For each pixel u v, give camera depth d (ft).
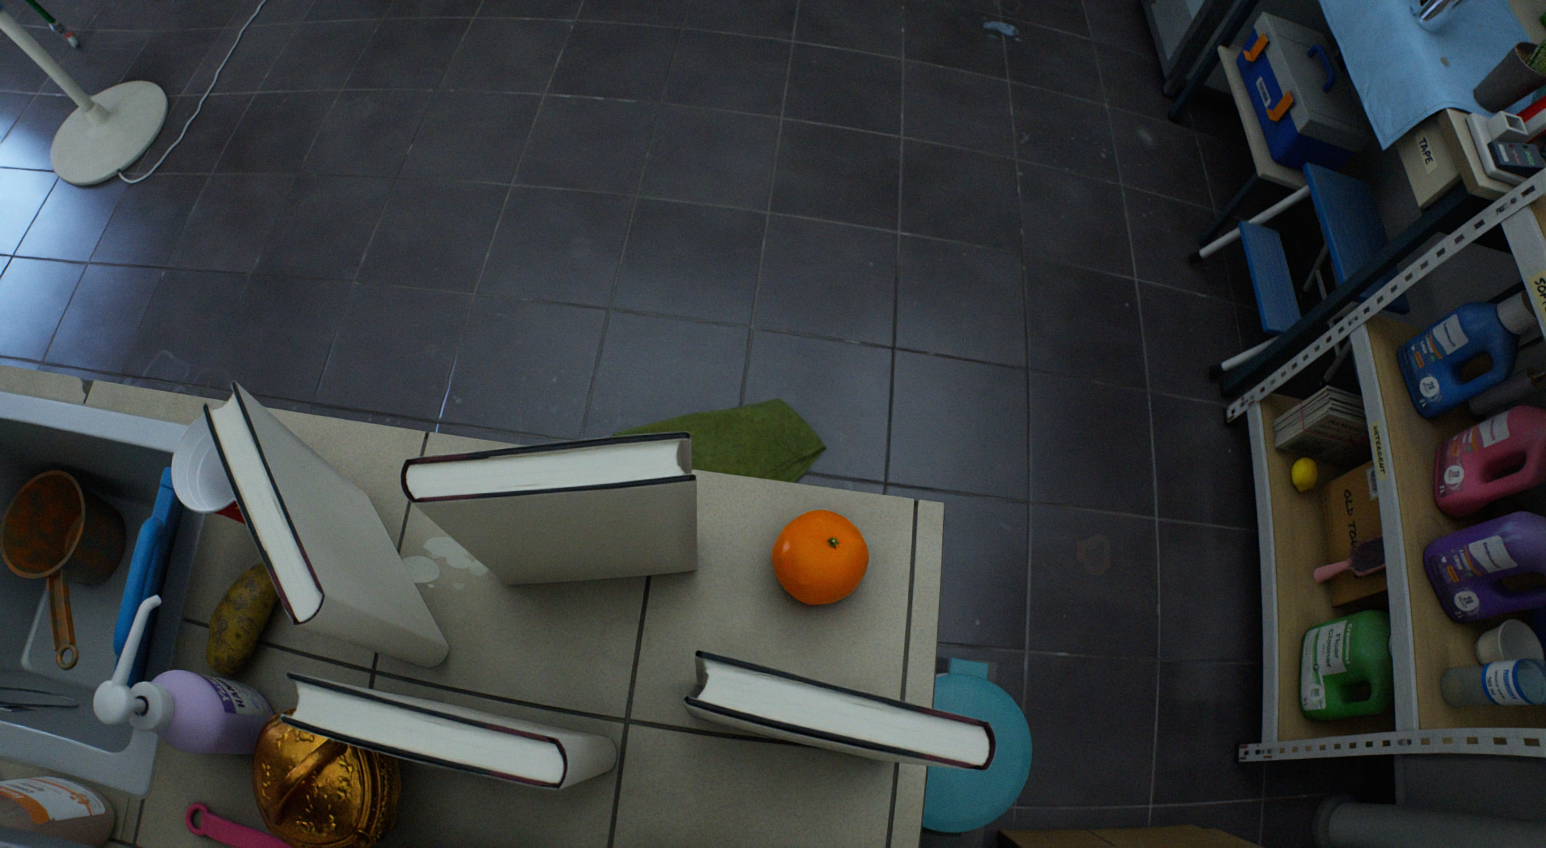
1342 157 4.793
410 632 1.563
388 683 1.779
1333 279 5.669
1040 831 4.248
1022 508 5.037
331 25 6.278
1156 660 4.726
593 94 6.038
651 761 1.772
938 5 6.781
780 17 6.526
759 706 1.172
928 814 3.150
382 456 1.983
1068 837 4.109
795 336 5.358
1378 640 3.694
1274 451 4.864
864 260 5.621
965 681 3.378
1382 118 3.431
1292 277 5.995
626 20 6.394
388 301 5.246
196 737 1.383
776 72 6.254
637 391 5.133
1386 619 3.770
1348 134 4.566
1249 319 5.767
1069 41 6.785
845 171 5.908
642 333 5.285
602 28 6.341
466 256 5.414
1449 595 3.179
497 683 1.806
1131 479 5.169
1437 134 3.171
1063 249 5.817
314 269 5.304
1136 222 5.999
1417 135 3.309
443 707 1.369
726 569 1.950
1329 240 4.374
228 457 1.239
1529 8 3.541
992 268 5.690
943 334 5.452
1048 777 4.426
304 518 1.280
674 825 1.721
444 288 5.310
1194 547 5.023
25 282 5.105
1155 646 4.758
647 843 1.701
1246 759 4.371
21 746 1.581
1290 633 4.401
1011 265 5.715
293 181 5.589
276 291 5.220
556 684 1.818
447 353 5.135
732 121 6.014
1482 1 3.504
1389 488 3.516
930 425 5.197
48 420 1.919
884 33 6.551
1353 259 4.291
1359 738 3.375
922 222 5.787
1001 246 5.770
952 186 5.941
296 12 6.352
